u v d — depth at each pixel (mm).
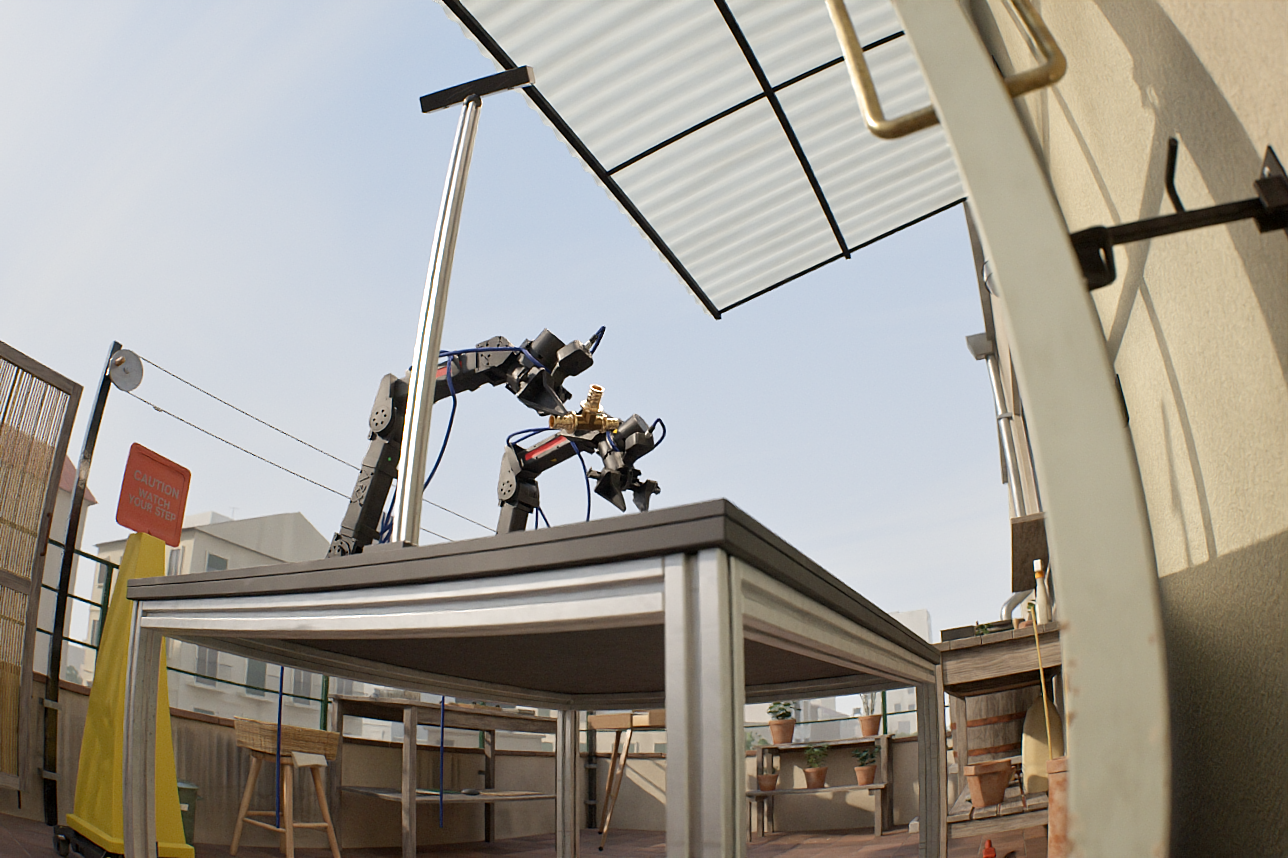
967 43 359
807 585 667
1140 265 774
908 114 422
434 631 636
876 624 919
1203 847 577
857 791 3969
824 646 730
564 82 1931
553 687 1658
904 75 2088
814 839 3569
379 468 1321
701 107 2095
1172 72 466
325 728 3047
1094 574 243
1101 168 833
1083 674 232
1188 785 693
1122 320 944
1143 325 826
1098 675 228
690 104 2091
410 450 749
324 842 2720
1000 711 3286
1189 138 484
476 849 3280
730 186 2408
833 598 743
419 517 732
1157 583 929
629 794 4609
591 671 1304
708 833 444
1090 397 267
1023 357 291
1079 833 207
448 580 635
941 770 2026
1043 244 300
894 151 2372
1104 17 586
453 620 615
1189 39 401
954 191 2606
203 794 2270
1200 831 603
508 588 600
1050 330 287
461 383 1335
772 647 1033
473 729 3735
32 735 1683
